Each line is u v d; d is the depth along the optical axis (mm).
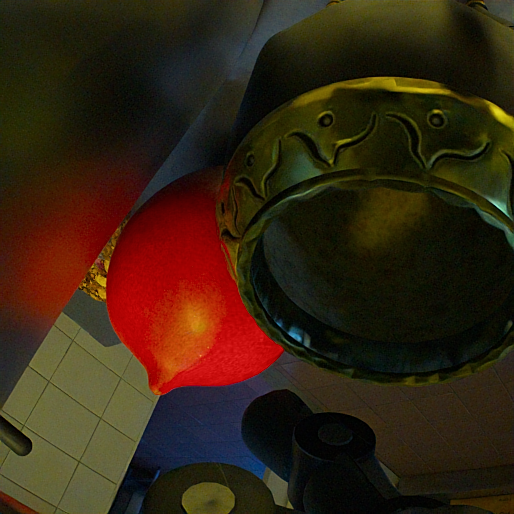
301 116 81
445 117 72
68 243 82
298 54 93
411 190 72
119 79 76
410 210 156
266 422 99
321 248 149
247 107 101
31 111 55
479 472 2264
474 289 124
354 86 78
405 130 73
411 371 110
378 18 88
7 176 55
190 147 226
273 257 123
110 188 93
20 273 66
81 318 378
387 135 74
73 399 1382
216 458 3177
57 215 72
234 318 162
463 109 72
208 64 126
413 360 112
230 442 2880
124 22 70
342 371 113
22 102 53
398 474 2572
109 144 81
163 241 164
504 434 1980
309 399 2206
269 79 98
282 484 2096
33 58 52
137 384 1565
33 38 51
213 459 3211
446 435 2115
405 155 73
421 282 141
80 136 70
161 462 3642
